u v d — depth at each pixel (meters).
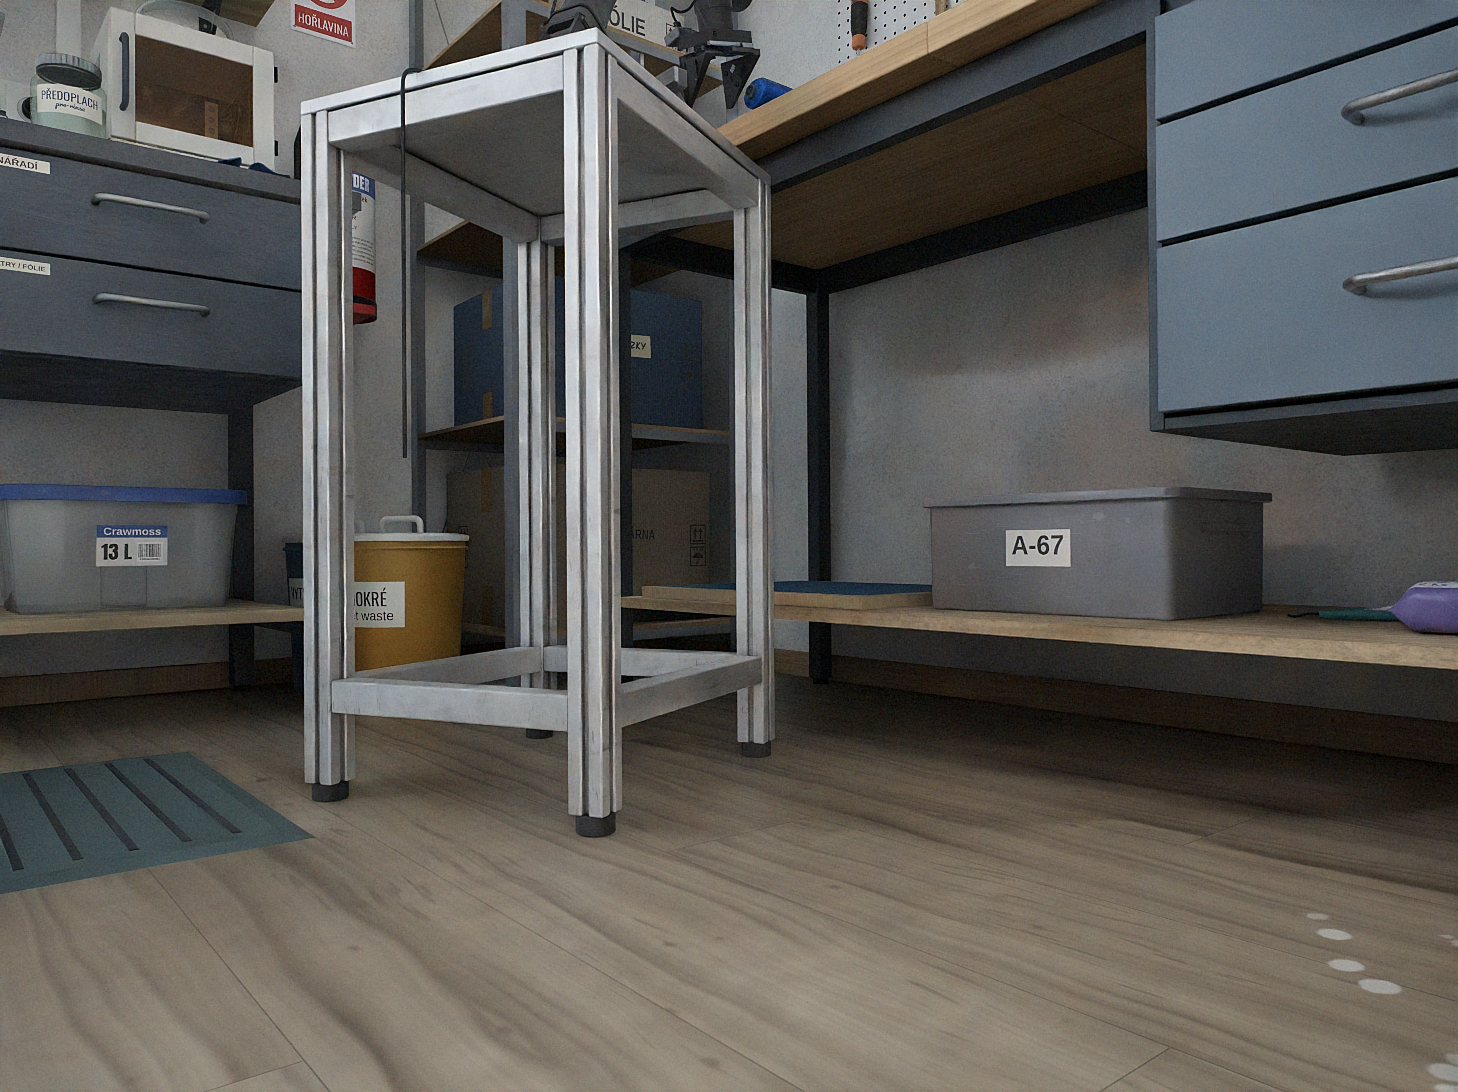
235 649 2.077
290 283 1.643
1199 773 1.279
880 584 1.797
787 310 2.299
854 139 1.361
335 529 1.165
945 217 1.795
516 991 0.664
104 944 0.749
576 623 1.019
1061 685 1.752
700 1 1.621
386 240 2.364
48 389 1.729
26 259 1.421
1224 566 1.232
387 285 2.365
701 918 0.792
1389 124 0.853
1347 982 0.669
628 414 1.820
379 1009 0.640
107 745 1.515
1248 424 0.979
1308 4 0.901
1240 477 1.529
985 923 0.778
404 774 1.306
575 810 1.019
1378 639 0.915
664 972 0.692
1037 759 1.369
